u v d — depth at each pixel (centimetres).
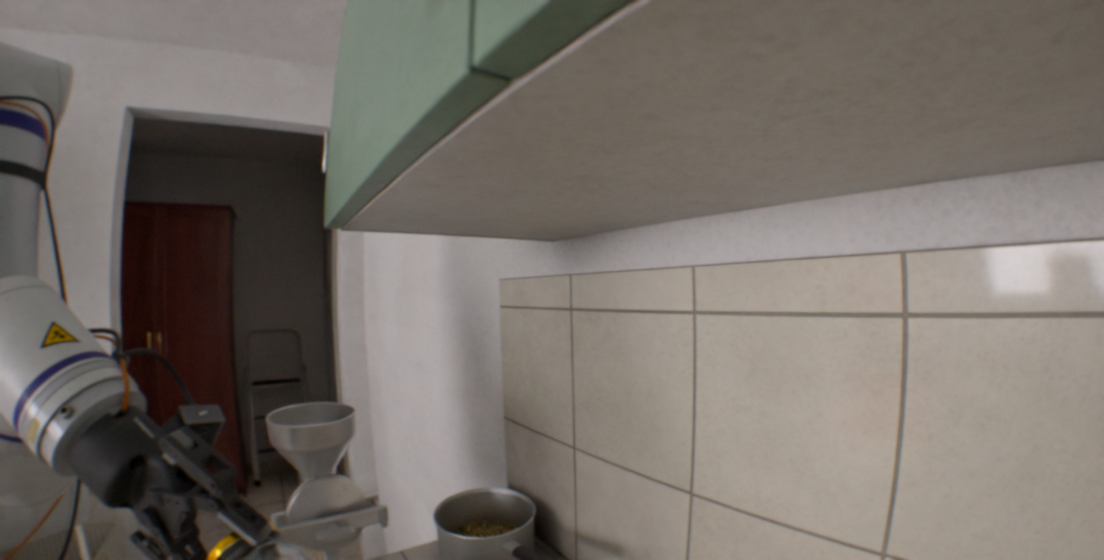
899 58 10.4
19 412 18.4
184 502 22.5
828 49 10.6
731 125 17.3
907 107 13.7
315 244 290.1
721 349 39.1
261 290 264.5
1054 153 15.9
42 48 88.3
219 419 32.7
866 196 29.0
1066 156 16.0
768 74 12.5
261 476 248.3
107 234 107.6
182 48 121.5
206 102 129.0
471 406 85.3
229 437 213.5
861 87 12.6
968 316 22.5
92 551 93.3
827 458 30.2
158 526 22.8
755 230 37.3
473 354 84.0
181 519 23.3
